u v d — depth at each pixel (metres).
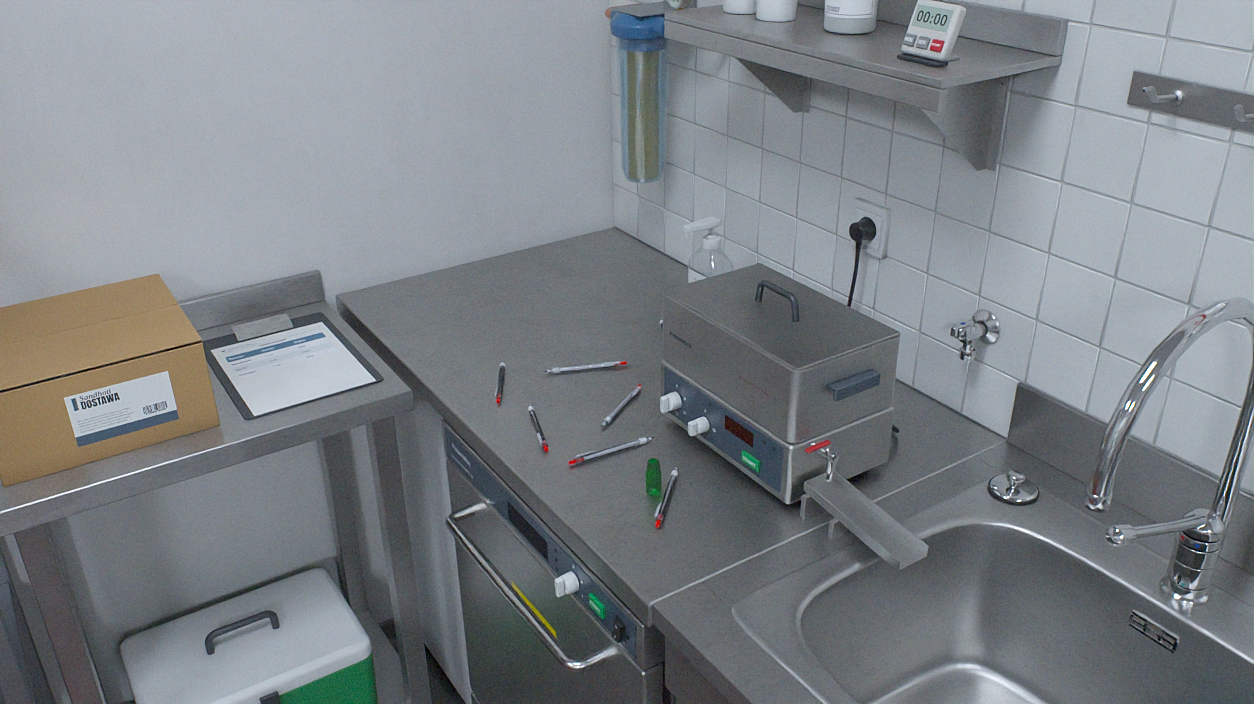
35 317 1.640
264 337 1.896
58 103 1.682
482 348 1.855
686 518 1.407
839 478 1.409
